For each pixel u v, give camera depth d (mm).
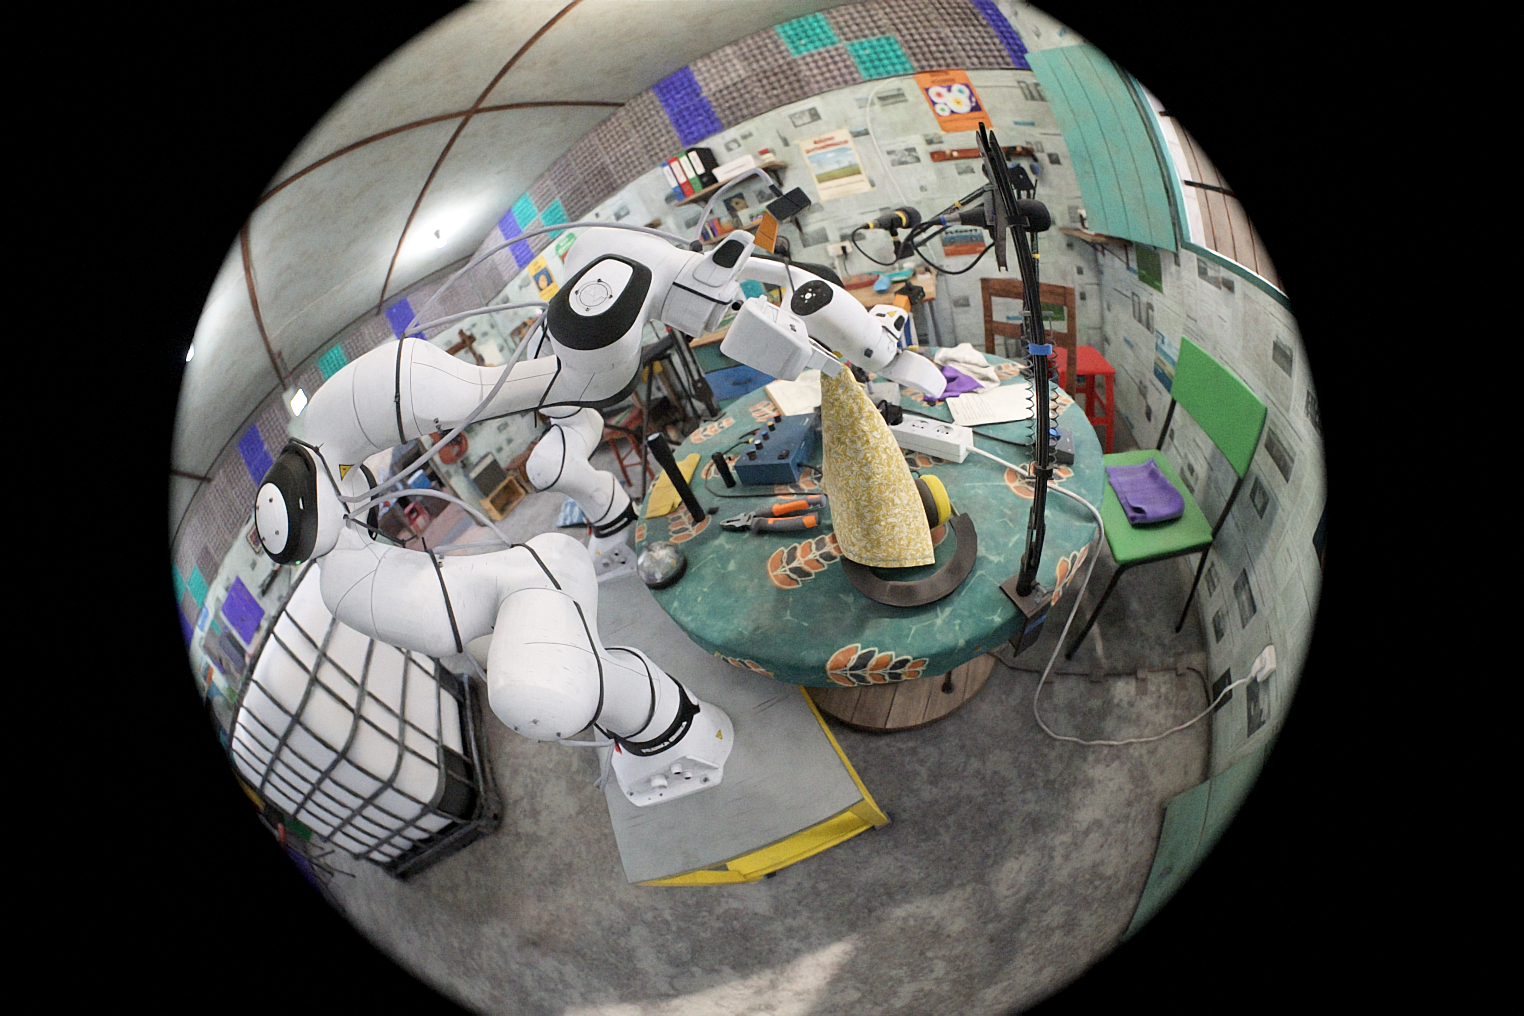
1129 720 583
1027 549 340
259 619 1161
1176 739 422
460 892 673
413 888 615
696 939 574
